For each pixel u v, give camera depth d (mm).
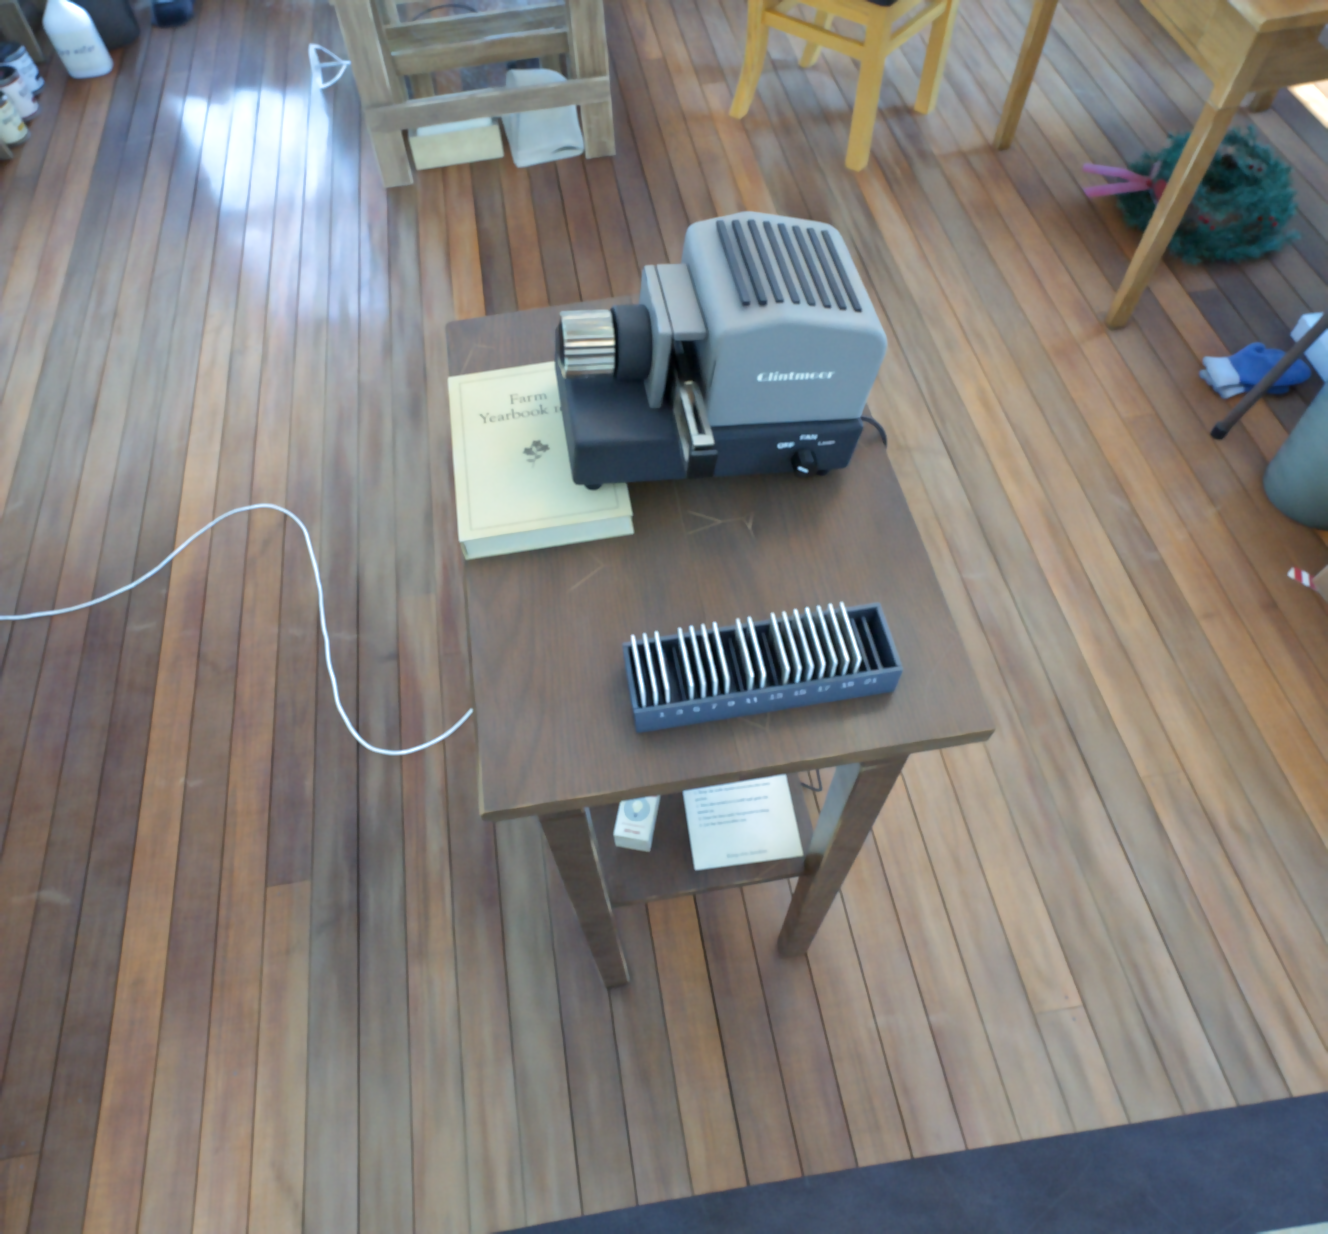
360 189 2725
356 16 2399
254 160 2837
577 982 1536
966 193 2554
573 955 1559
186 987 1567
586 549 824
